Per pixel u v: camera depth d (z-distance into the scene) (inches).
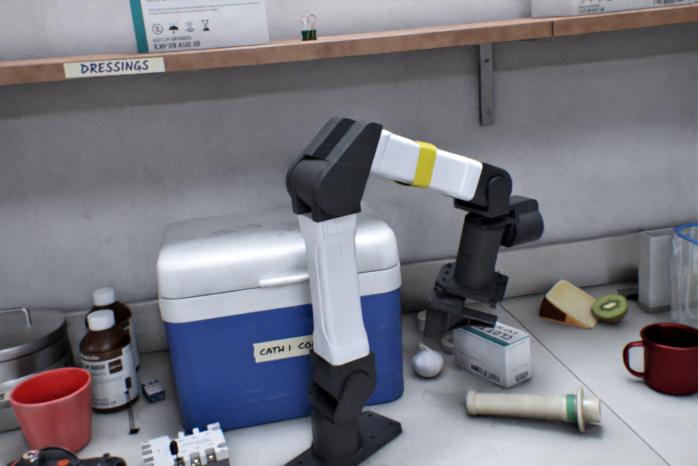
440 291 41.76
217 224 46.33
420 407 43.01
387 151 35.53
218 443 38.71
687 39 56.10
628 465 36.53
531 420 40.87
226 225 45.92
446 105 53.84
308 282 40.64
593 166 57.28
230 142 51.55
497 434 39.79
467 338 46.22
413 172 36.79
